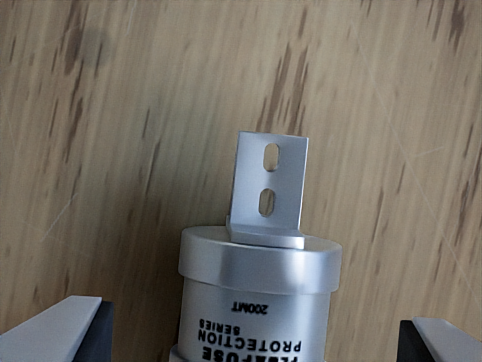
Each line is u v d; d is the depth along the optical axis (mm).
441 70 215
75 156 213
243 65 213
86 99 212
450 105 215
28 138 212
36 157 212
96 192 213
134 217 214
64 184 213
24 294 214
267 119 214
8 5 210
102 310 168
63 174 213
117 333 216
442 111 215
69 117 212
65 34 211
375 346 218
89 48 211
